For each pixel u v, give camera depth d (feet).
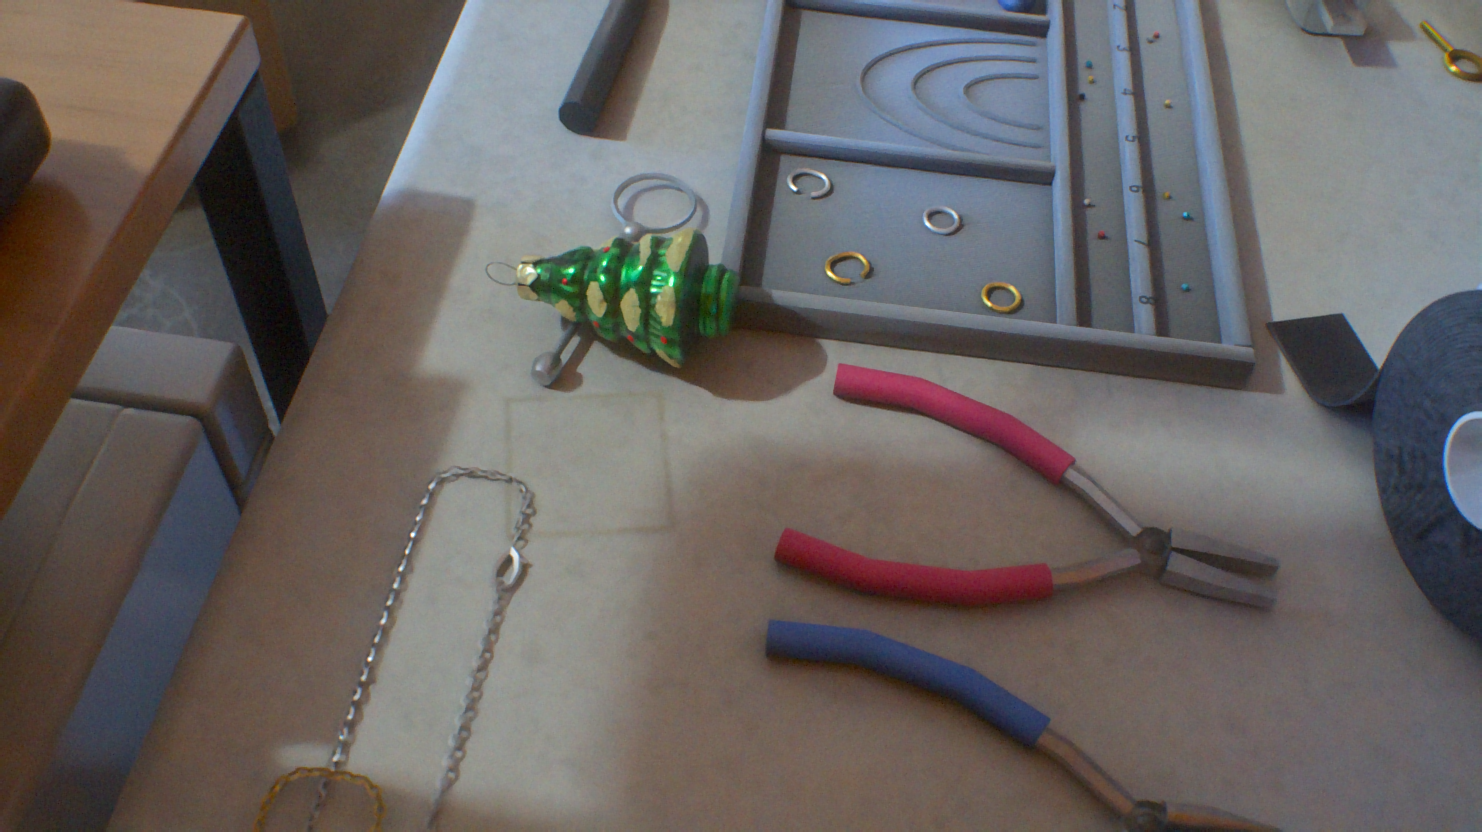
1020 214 1.338
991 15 1.505
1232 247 1.293
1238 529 1.139
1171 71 1.494
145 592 1.259
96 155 1.054
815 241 1.298
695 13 1.535
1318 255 1.351
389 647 1.025
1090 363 1.229
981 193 1.354
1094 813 0.977
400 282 1.255
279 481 1.114
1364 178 1.428
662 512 1.115
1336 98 1.510
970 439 1.181
